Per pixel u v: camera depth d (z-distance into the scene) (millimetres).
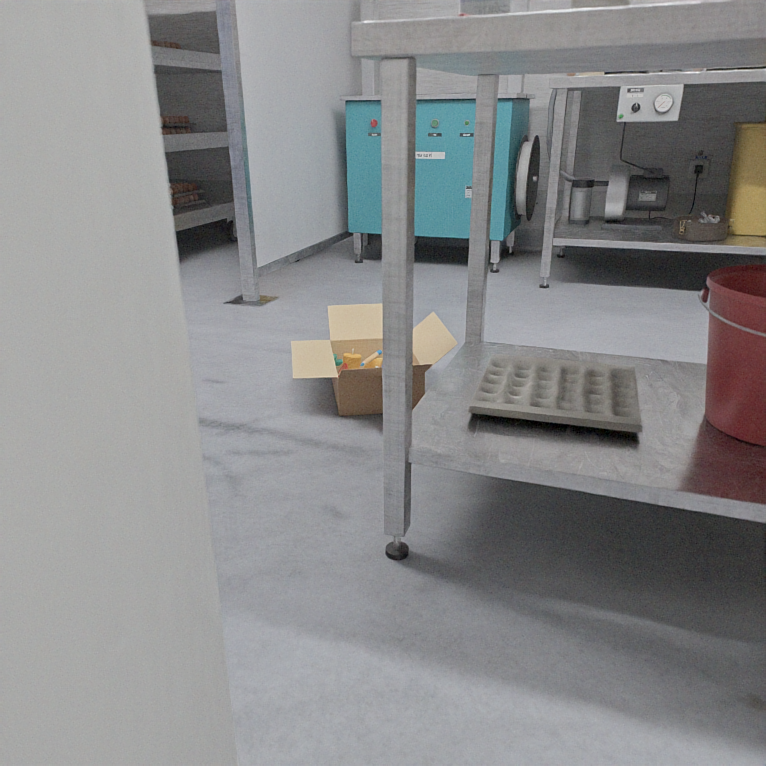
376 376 1746
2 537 132
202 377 2044
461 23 831
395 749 858
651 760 844
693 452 1117
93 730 185
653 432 1186
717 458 1098
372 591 1134
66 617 168
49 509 161
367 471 1507
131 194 326
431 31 846
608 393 1268
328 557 1220
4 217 148
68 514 176
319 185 3291
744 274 1242
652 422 1223
